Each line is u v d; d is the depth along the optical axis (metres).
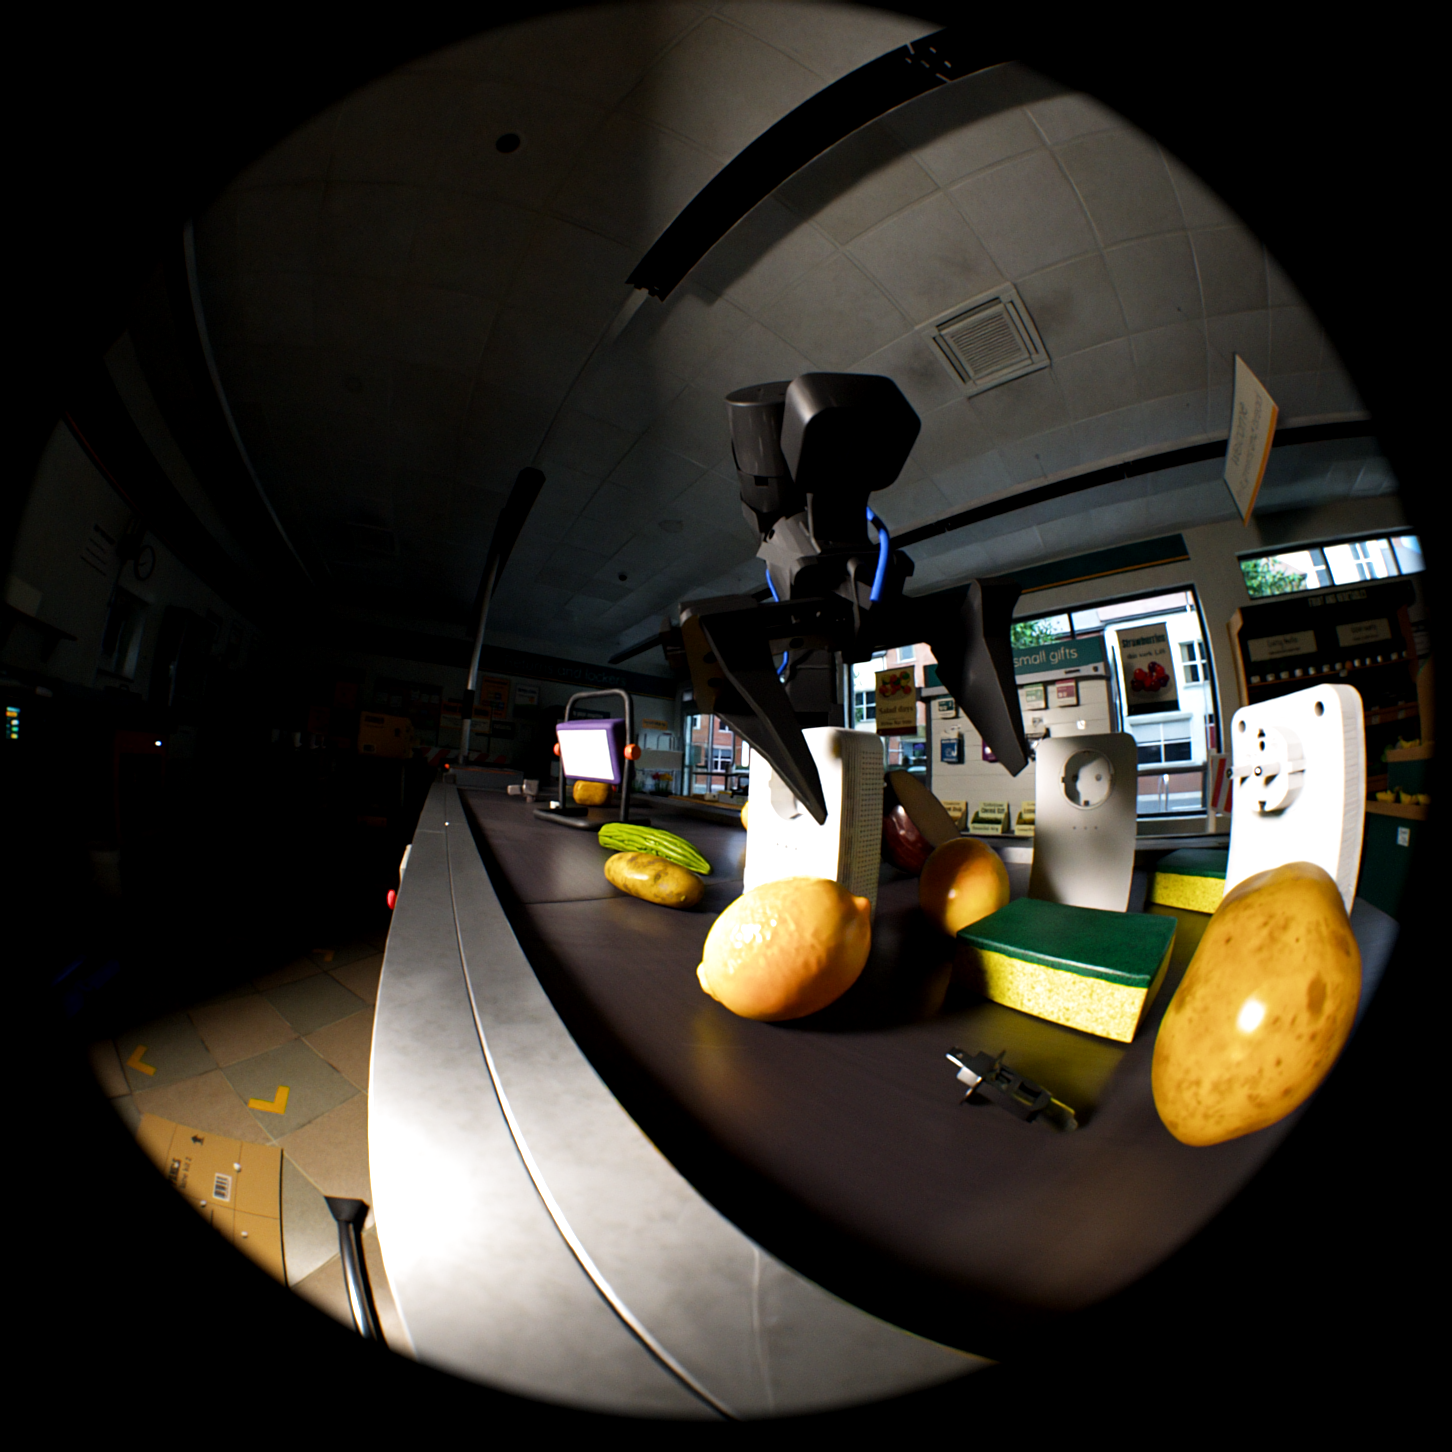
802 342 1.581
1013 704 0.129
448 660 6.084
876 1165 0.052
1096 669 1.198
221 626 2.531
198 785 1.932
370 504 2.709
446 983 0.108
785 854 0.211
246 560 2.796
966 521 2.535
